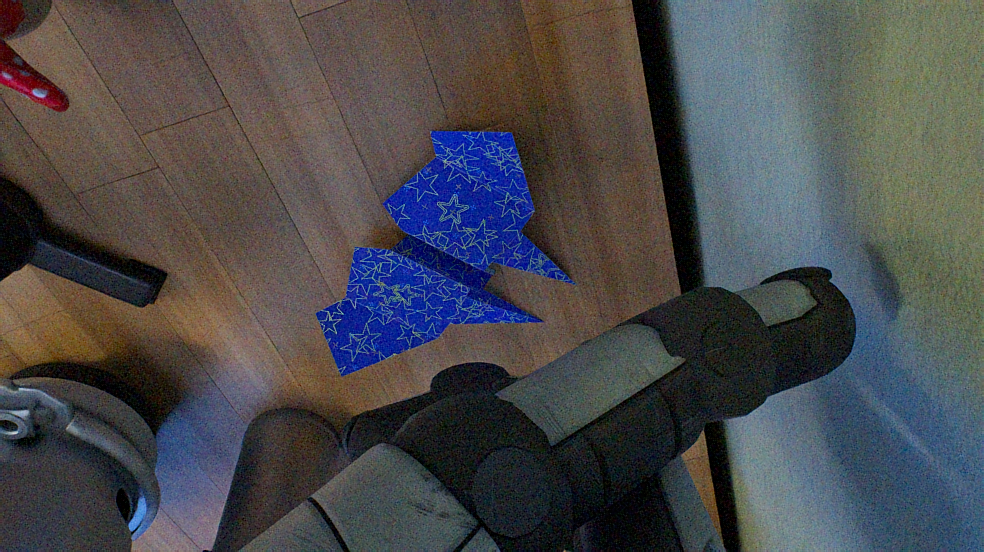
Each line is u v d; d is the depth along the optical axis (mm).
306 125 297
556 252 343
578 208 329
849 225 171
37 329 350
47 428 319
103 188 307
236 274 338
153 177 306
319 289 347
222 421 396
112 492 331
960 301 131
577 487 106
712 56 245
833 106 161
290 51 278
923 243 138
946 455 154
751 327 127
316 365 376
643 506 119
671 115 342
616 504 123
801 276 144
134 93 284
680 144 340
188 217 319
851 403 204
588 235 338
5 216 292
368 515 92
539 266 337
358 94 290
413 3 271
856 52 143
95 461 328
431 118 298
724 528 607
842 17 145
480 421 103
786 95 187
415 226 311
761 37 194
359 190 316
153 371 371
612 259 347
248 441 381
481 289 336
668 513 117
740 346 124
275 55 279
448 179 302
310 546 89
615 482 110
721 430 466
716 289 127
